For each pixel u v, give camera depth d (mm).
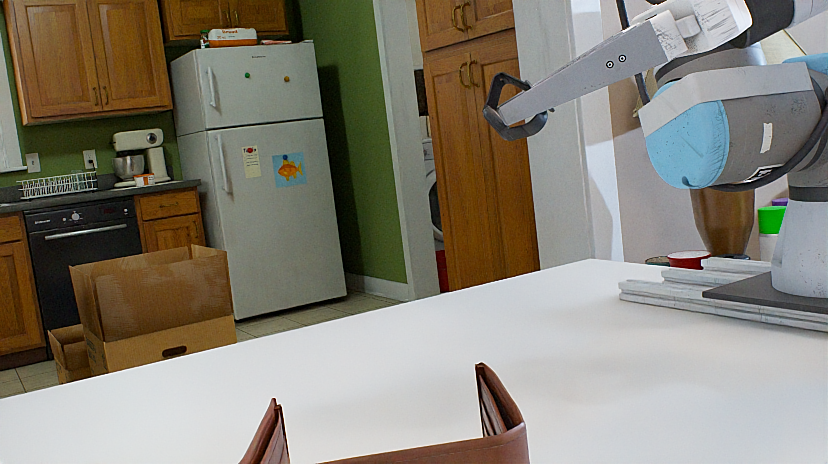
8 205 4446
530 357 717
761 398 553
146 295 2828
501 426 288
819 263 692
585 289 964
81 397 759
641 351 694
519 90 3130
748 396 560
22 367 4575
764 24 473
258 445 293
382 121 5054
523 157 3173
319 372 750
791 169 660
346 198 5668
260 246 5042
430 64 3619
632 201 2037
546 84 474
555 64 1961
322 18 5529
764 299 711
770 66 654
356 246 5657
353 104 5347
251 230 5008
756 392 566
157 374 811
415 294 5037
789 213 731
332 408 644
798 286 709
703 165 638
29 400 769
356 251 5670
